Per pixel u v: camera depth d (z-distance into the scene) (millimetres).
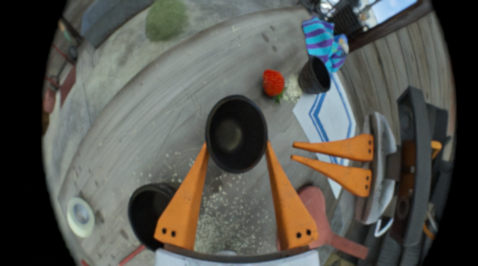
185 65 168
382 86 828
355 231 1699
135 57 708
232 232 166
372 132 100
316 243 160
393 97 738
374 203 71
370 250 1061
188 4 955
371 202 75
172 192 102
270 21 258
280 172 109
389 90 760
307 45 301
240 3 1231
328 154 118
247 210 181
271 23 258
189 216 74
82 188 57
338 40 272
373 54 777
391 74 672
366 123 110
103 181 88
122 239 84
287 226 71
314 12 2121
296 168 232
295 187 226
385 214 1197
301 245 64
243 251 167
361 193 84
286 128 232
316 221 179
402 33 369
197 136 166
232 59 203
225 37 202
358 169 92
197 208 92
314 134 264
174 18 750
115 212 90
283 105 235
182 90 163
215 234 155
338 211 624
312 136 260
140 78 135
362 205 85
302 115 253
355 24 917
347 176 95
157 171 135
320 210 198
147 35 761
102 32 429
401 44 431
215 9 1080
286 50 263
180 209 74
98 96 513
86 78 420
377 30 595
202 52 182
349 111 385
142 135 131
